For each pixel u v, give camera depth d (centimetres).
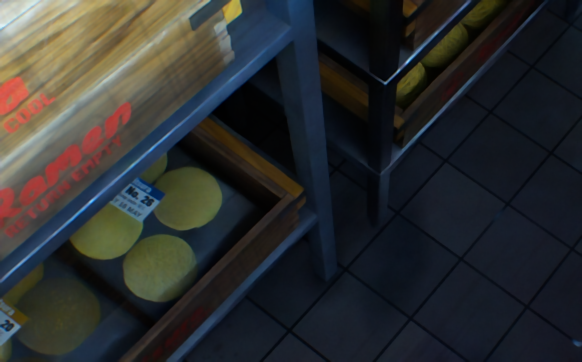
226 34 61.9
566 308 140.5
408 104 119.6
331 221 116.9
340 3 99.5
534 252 144.6
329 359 132.9
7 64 45.0
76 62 49.7
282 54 74.3
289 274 138.6
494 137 154.2
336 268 138.1
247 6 69.0
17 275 58.1
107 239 99.5
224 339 132.8
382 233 143.5
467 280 141.1
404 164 149.9
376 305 137.7
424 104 115.3
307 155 92.3
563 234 146.6
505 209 147.8
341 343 134.3
